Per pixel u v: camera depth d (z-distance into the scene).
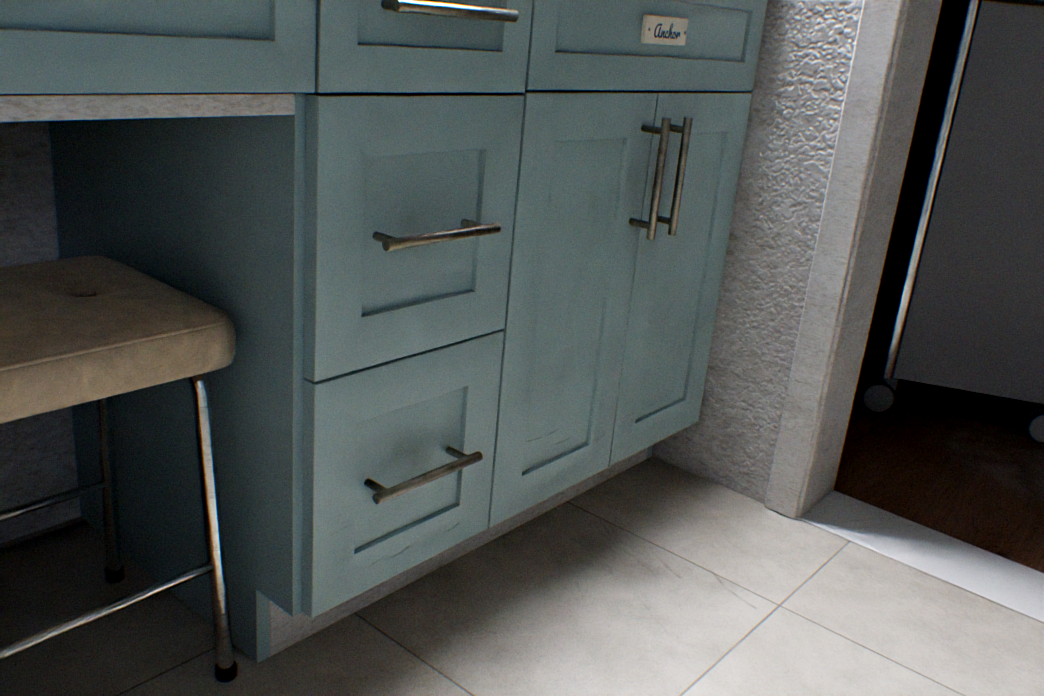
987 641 1.291
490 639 1.194
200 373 0.922
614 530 1.479
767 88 1.455
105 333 0.854
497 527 1.418
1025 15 1.747
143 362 0.868
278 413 0.967
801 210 1.460
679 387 1.569
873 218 1.432
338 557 1.033
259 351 0.967
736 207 1.531
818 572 1.419
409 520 1.121
